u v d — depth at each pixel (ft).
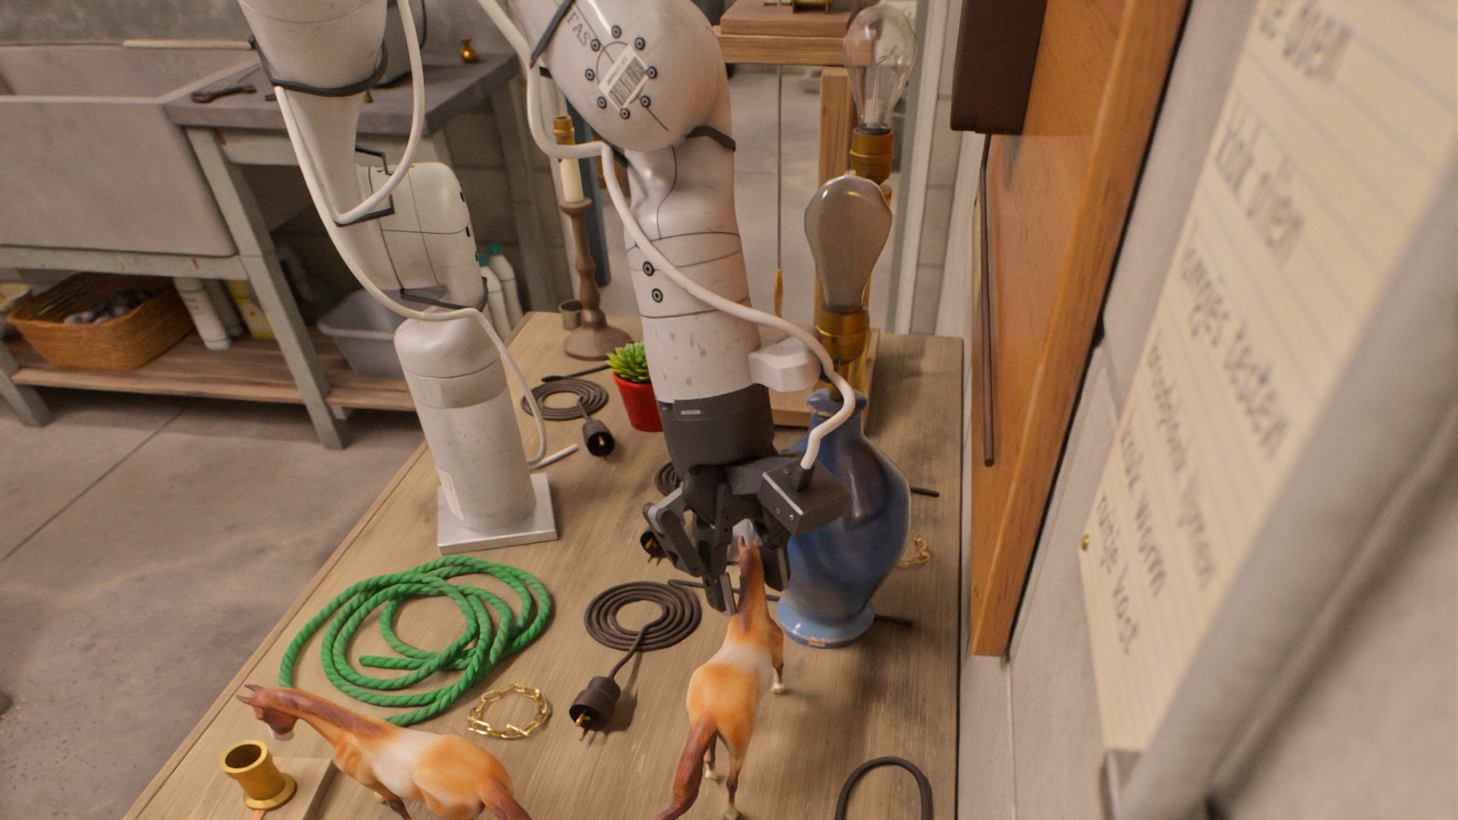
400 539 3.126
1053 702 1.293
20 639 6.680
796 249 11.966
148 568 7.265
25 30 7.632
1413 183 0.485
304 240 8.794
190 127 6.439
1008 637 1.716
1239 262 0.731
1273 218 0.671
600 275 11.045
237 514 7.782
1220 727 0.555
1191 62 0.949
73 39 7.651
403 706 2.578
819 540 2.338
